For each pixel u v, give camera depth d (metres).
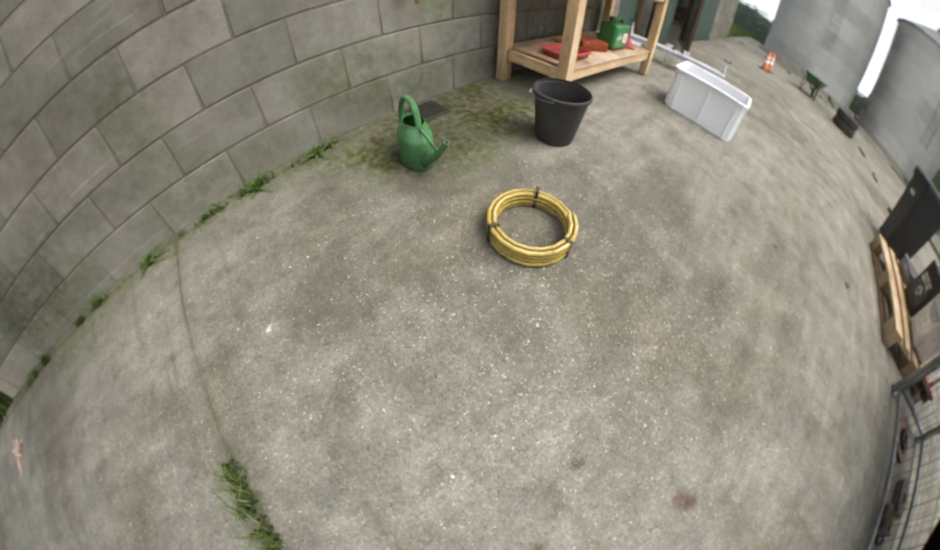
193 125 0.957
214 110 0.989
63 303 0.748
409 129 1.196
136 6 0.476
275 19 0.916
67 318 0.789
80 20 0.319
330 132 1.477
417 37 1.409
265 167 1.342
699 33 3.744
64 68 0.371
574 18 1.234
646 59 2.059
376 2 1.141
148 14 0.535
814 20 3.829
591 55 1.702
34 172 0.433
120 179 0.811
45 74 0.305
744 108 1.371
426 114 1.624
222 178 1.205
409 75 1.550
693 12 2.790
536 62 1.616
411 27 1.348
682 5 4.506
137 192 0.905
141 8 0.497
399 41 1.365
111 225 0.864
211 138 1.054
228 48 0.865
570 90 1.381
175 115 0.871
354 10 1.105
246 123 1.135
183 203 1.116
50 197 0.545
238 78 0.979
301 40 1.056
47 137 0.436
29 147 0.371
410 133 1.200
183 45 0.723
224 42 0.839
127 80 0.626
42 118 0.379
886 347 0.621
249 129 1.163
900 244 0.852
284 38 0.999
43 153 0.444
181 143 0.960
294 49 1.064
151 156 0.881
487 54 1.779
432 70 1.620
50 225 0.584
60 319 0.749
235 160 1.203
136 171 0.857
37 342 0.625
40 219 0.528
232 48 0.877
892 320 0.608
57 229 0.624
